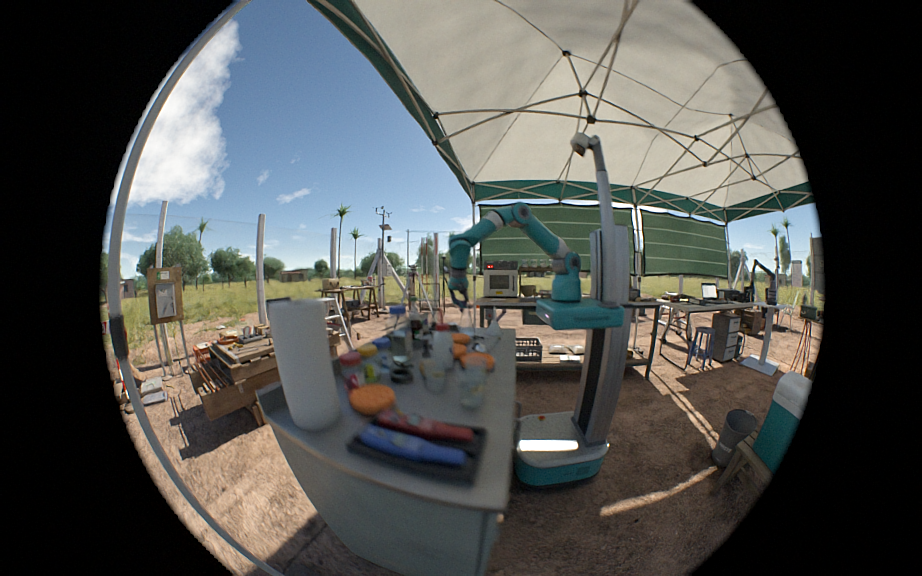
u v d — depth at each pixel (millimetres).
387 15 462
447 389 513
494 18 653
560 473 737
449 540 219
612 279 695
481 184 2753
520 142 2101
